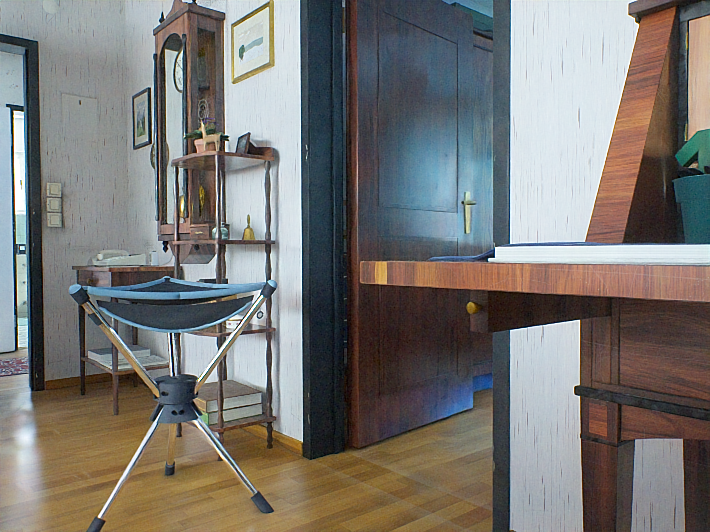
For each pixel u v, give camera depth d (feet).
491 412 9.747
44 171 11.444
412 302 8.715
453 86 9.392
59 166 11.615
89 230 11.996
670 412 2.692
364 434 8.002
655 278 1.300
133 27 12.052
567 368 4.816
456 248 9.519
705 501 3.805
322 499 6.342
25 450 7.967
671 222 3.282
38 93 11.321
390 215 8.326
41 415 9.690
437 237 9.119
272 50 8.033
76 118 11.801
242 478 6.058
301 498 6.371
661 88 3.170
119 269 9.566
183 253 9.296
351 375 7.990
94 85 12.011
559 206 4.841
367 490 6.577
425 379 8.955
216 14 8.969
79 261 11.883
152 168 11.434
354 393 7.958
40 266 11.394
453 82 9.390
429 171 8.968
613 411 2.919
